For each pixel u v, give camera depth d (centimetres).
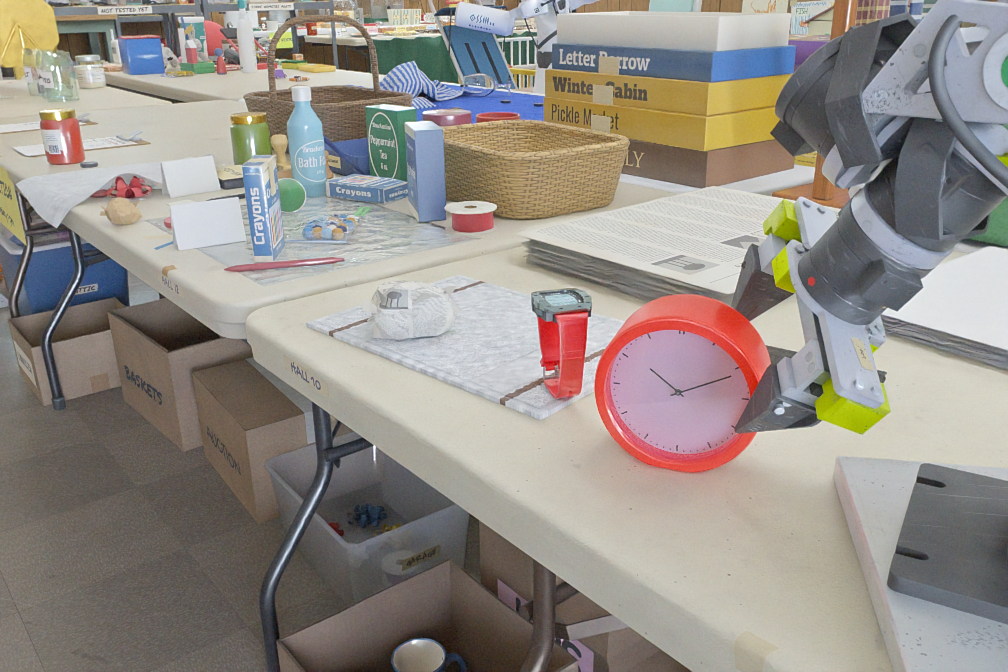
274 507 185.6
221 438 194.9
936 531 46.9
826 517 53.0
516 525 56.4
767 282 56.5
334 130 164.7
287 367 80.1
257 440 178.7
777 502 54.7
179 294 100.2
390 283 79.8
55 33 298.7
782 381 49.1
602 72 151.9
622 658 127.2
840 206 121.1
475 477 59.1
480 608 136.2
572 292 67.6
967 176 41.6
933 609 42.4
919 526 47.4
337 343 80.3
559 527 53.0
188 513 188.8
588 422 65.0
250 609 159.1
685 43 138.7
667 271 87.8
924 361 74.8
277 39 167.2
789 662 41.7
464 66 483.7
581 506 54.5
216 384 197.1
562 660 121.9
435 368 73.6
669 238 99.3
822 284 48.8
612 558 49.8
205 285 96.7
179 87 301.4
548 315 64.4
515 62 682.8
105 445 217.7
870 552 46.8
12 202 168.7
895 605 42.7
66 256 275.0
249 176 100.7
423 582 138.3
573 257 97.1
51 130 163.5
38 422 229.9
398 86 240.1
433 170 119.4
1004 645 40.0
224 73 347.0
